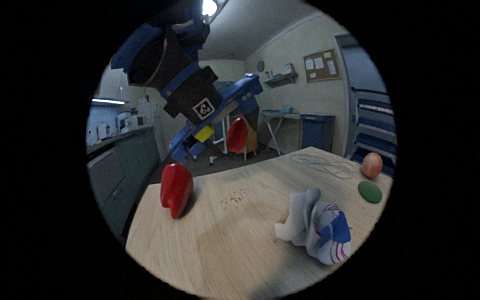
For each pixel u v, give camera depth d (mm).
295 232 103
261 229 141
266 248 106
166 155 2482
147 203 177
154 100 2360
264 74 2360
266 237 125
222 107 125
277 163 358
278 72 1919
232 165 1989
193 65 87
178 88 86
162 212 163
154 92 2292
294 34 1143
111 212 326
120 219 406
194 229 140
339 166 271
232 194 232
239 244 117
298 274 53
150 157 1603
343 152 1059
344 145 1035
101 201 250
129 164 901
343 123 1010
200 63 2585
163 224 135
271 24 1145
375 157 143
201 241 119
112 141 576
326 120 1009
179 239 114
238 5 673
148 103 1705
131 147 1007
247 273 71
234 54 2479
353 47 752
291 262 75
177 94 90
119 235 284
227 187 258
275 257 89
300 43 1153
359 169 219
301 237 107
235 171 331
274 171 312
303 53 1212
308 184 230
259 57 2320
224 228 147
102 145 408
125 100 1008
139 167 1148
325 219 98
